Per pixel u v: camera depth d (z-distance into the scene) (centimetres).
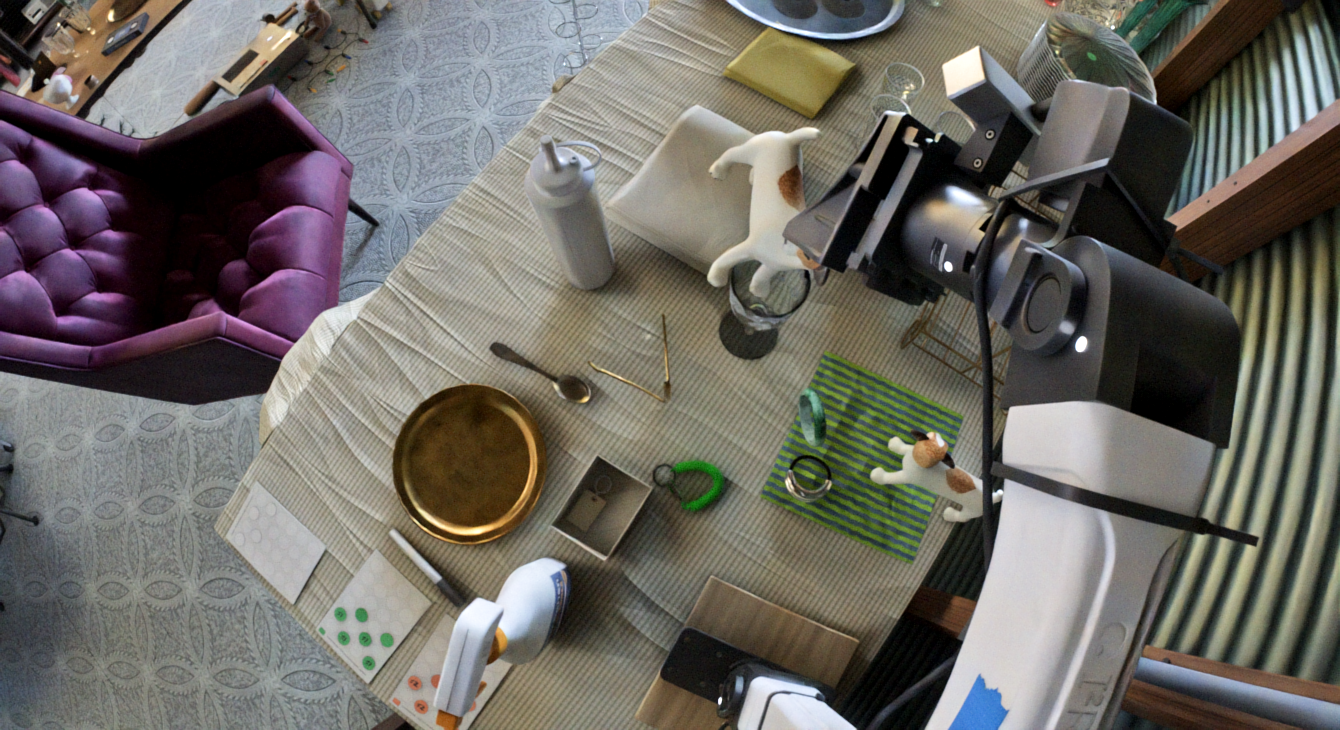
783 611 57.7
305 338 73.4
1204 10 80.4
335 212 139.8
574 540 58.5
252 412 157.8
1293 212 38.9
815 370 65.9
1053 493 14.1
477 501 62.0
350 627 58.4
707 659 55.6
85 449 154.7
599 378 66.0
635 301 68.3
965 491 53.6
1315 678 19.6
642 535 61.4
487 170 73.8
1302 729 14.7
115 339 106.1
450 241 71.1
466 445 63.7
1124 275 13.6
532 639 46.4
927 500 61.6
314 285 125.9
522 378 66.1
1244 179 42.6
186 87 200.3
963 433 63.5
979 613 17.1
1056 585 13.5
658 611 59.2
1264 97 52.3
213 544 146.6
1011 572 16.0
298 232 123.9
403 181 177.9
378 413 65.3
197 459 153.8
